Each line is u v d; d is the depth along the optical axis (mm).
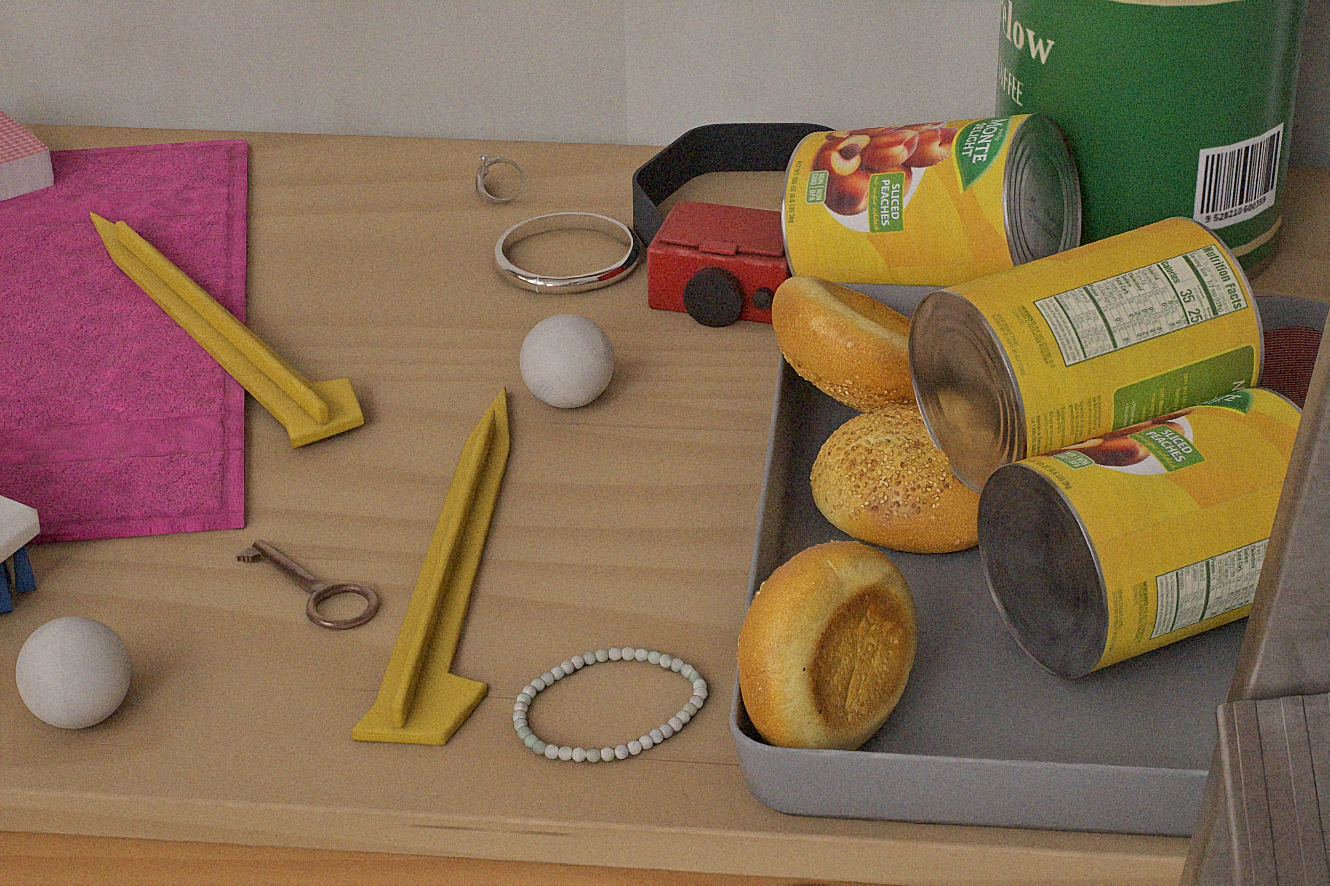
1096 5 1095
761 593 866
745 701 866
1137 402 942
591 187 1259
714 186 1258
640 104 1308
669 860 878
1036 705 915
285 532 1019
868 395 1020
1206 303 948
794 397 1061
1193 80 1103
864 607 874
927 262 1089
